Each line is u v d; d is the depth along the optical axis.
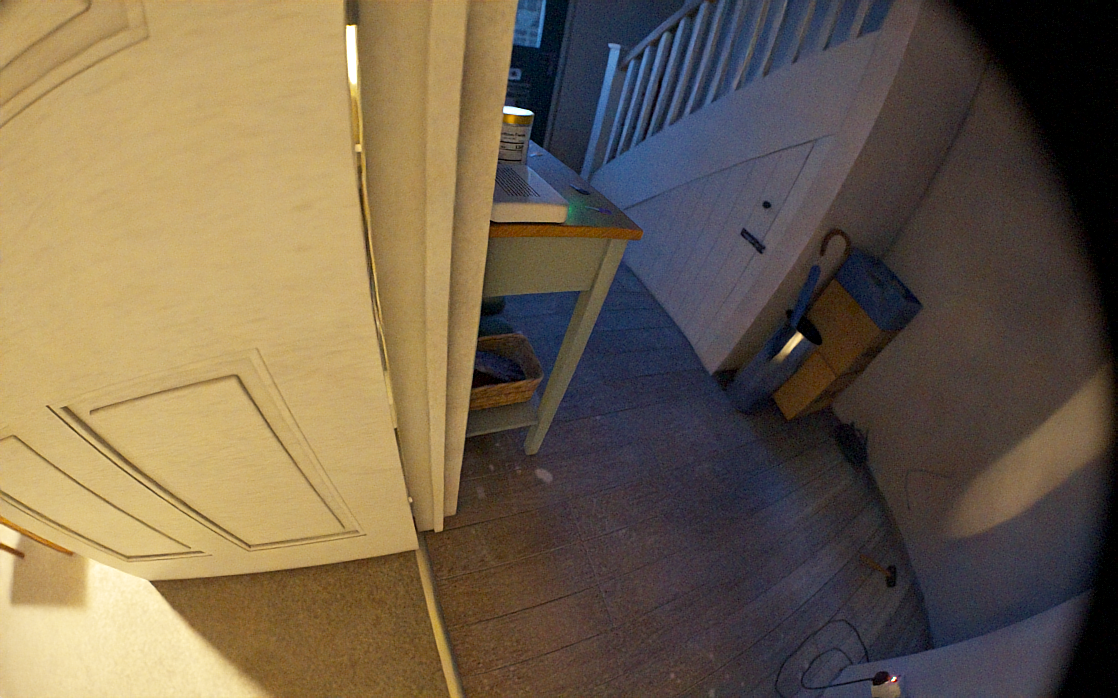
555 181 0.608
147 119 0.113
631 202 1.707
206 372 0.310
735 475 1.212
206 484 0.469
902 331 0.960
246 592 0.875
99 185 0.127
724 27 1.112
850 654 0.795
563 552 1.029
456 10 0.138
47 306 0.166
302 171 0.184
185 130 0.131
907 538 0.995
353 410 0.408
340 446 0.464
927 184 0.561
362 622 0.878
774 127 0.770
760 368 1.215
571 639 0.892
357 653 0.831
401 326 0.387
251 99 0.133
